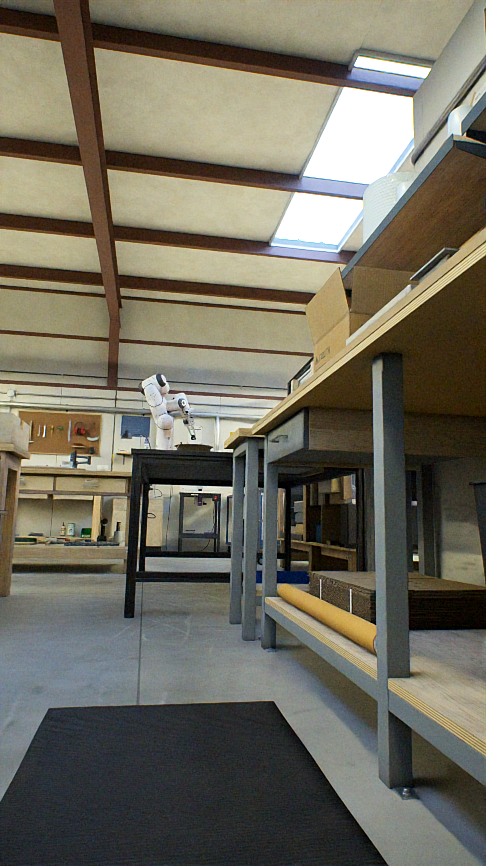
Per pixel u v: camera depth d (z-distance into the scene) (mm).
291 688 1681
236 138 5112
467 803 1012
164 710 1452
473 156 1593
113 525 7828
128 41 4021
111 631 2456
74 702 1510
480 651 1339
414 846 873
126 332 8835
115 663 1921
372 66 4403
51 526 8184
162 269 7873
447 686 1043
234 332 9147
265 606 2187
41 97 4663
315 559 4962
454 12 3815
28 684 1661
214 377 8970
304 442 1765
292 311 9376
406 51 4170
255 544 2398
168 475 4369
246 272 7891
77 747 1207
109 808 958
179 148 5296
